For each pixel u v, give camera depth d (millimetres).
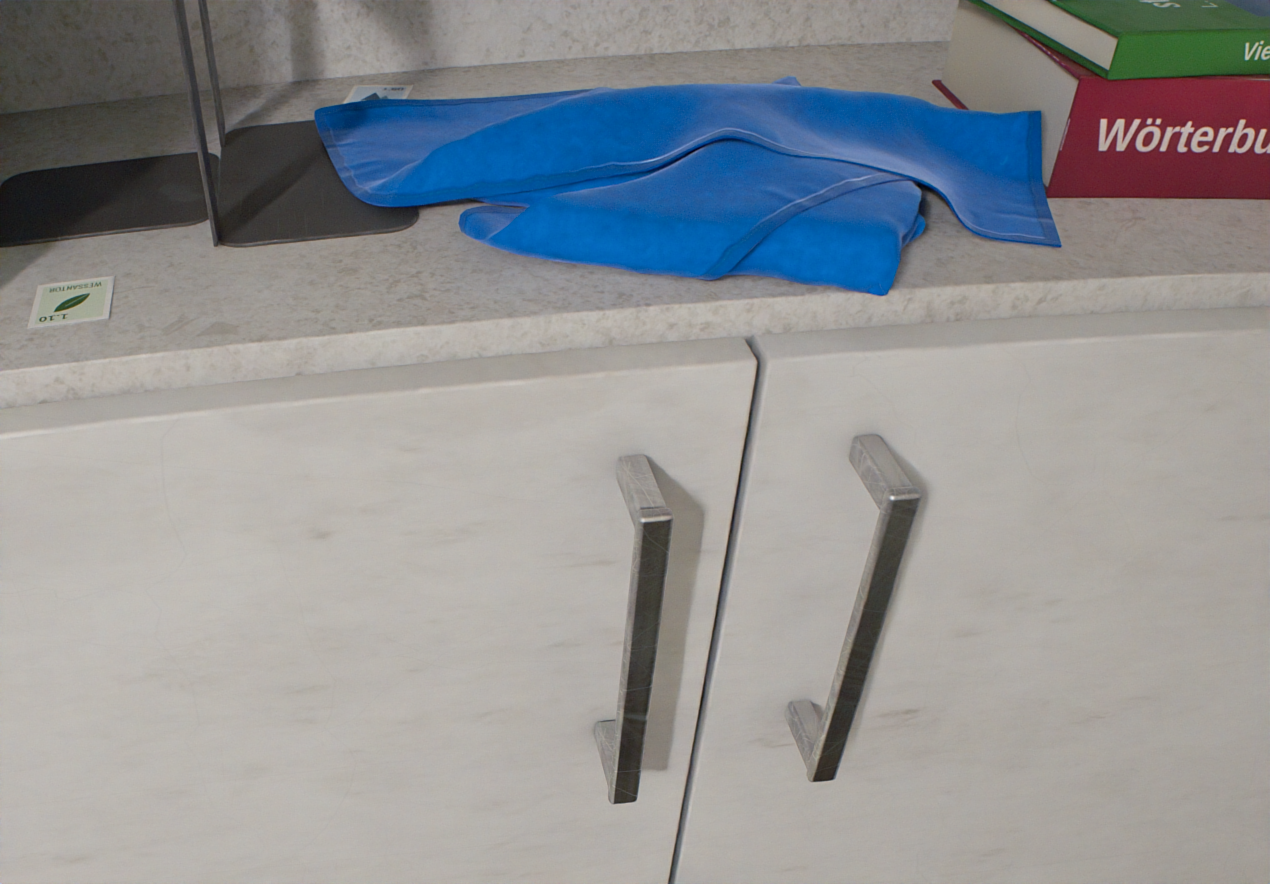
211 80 468
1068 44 409
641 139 418
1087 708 517
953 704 506
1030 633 478
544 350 387
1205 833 602
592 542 422
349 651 450
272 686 459
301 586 424
